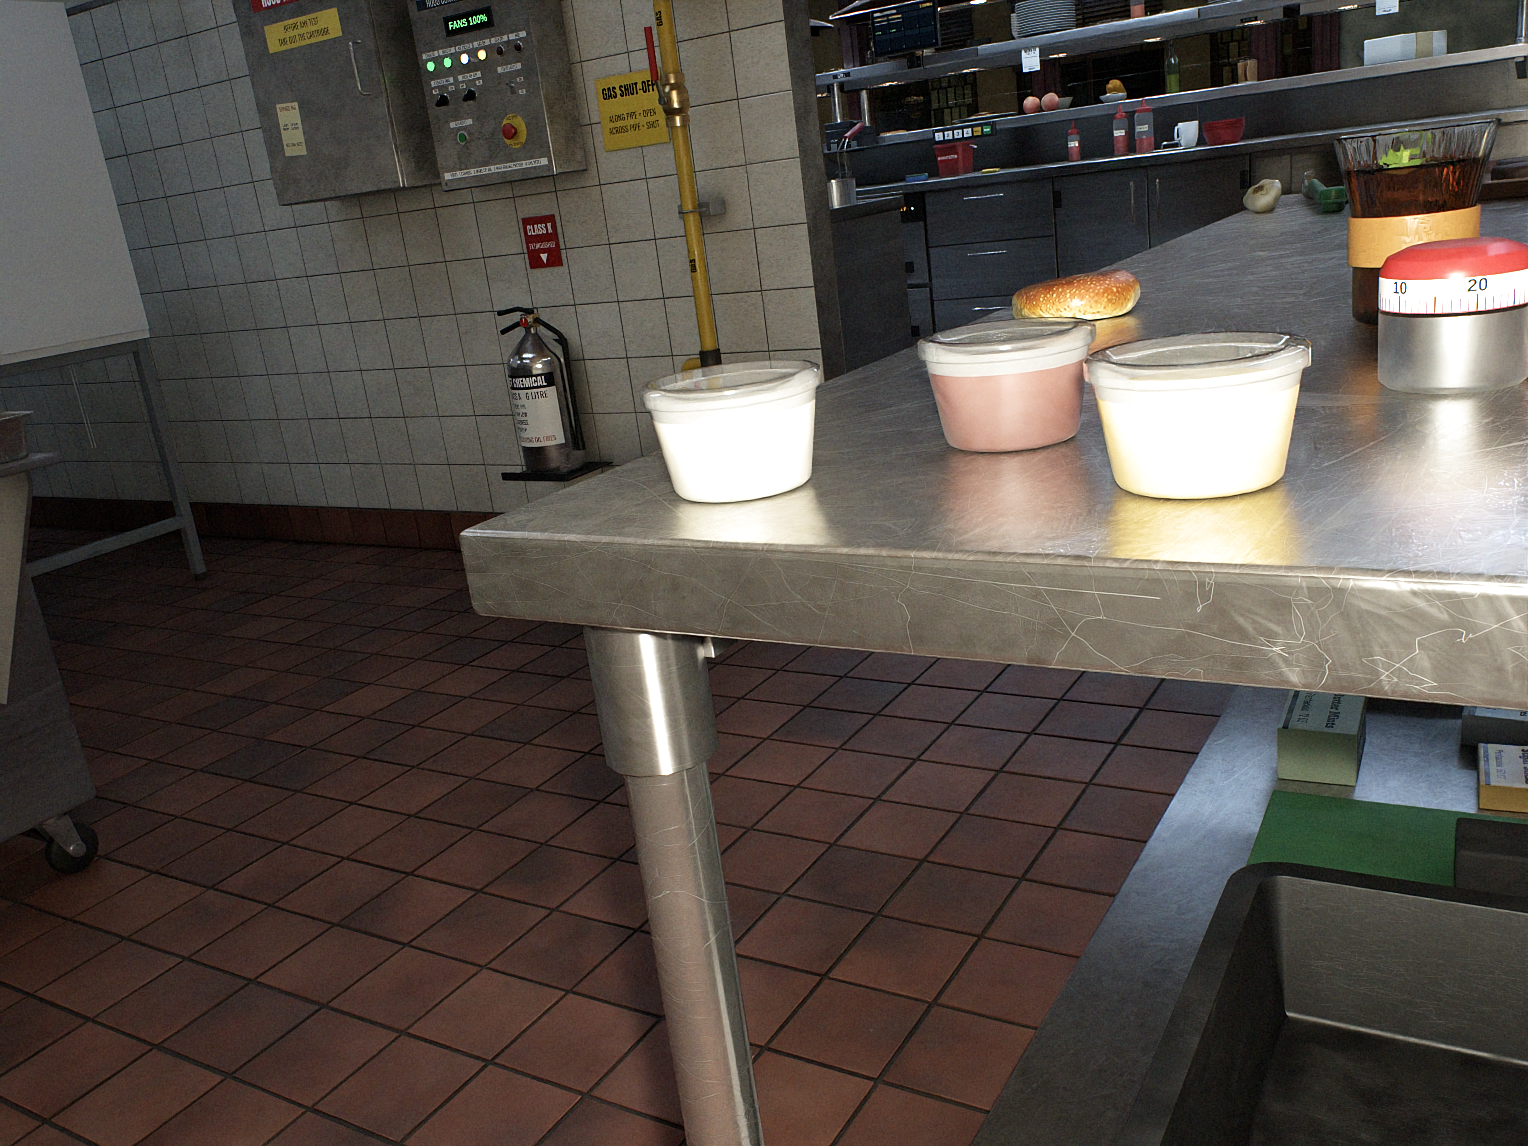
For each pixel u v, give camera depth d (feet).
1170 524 1.433
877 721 8.219
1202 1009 3.109
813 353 10.776
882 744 7.887
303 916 6.805
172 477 13.640
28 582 7.132
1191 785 5.034
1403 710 5.415
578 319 11.949
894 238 13.246
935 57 20.214
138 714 10.106
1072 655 1.393
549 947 6.203
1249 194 5.610
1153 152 17.395
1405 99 17.570
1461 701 1.203
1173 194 17.085
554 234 11.768
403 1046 5.602
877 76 21.193
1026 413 1.831
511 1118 5.071
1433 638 1.196
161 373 15.485
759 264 10.776
